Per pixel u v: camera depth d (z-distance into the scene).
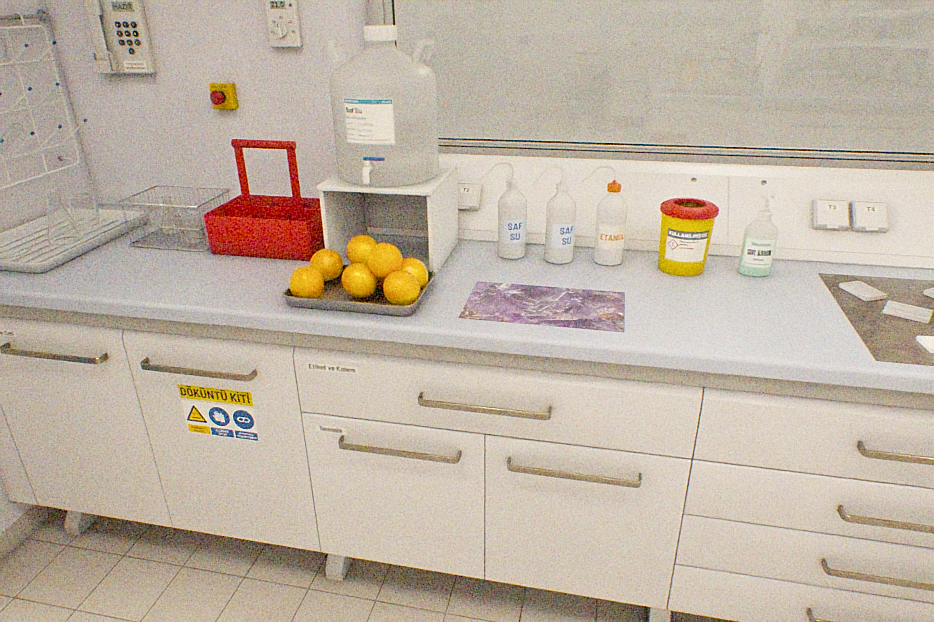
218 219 1.740
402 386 1.501
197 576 1.934
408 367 1.476
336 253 1.587
